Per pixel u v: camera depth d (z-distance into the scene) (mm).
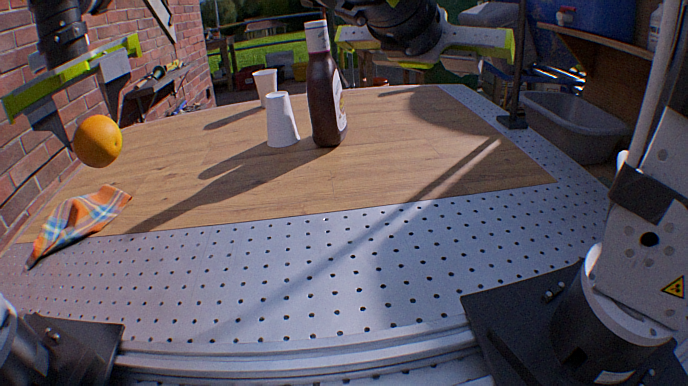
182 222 433
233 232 411
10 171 592
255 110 854
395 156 565
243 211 450
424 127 675
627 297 130
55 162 833
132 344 225
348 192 477
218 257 371
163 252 379
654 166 104
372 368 235
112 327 232
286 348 235
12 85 569
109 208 474
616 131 616
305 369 220
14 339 125
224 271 351
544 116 747
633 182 110
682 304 100
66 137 256
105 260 362
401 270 343
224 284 336
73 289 310
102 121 280
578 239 352
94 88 1080
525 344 197
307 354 236
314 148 611
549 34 990
